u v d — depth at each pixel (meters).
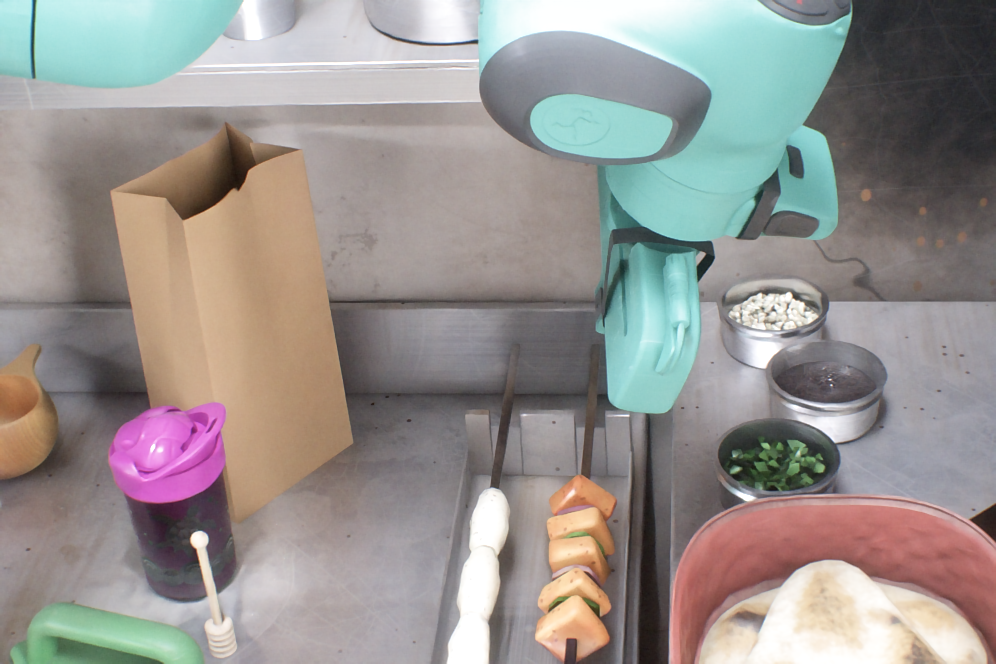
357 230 1.444
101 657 1.203
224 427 1.326
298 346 1.374
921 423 1.260
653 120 0.834
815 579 1.081
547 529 1.244
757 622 1.072
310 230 1.342
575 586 1.169
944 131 1.336
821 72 0.836
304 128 1.395
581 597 1.167
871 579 1.117
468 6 1.020
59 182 1.449
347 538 1.351
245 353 1.317
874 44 1.303
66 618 1.170
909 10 1.285
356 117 1.385
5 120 1.422
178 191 1.324
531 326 1.456
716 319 1.395
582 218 1.414
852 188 1.372
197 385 1.312
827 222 0.945
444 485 1.398
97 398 1.539
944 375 1.308
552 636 1.153
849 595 1.070
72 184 1.449
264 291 1.324
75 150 1.430
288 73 1.034
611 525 1.335
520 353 1.473
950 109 1.325
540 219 1.418
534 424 1.365
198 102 1.052
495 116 0.856
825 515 1.106
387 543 1.342
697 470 1.232
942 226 1.382
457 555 1.312
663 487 1.559
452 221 1.429
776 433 1.214
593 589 1.174
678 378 0.959
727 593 1.108
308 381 1.393
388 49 1.039
